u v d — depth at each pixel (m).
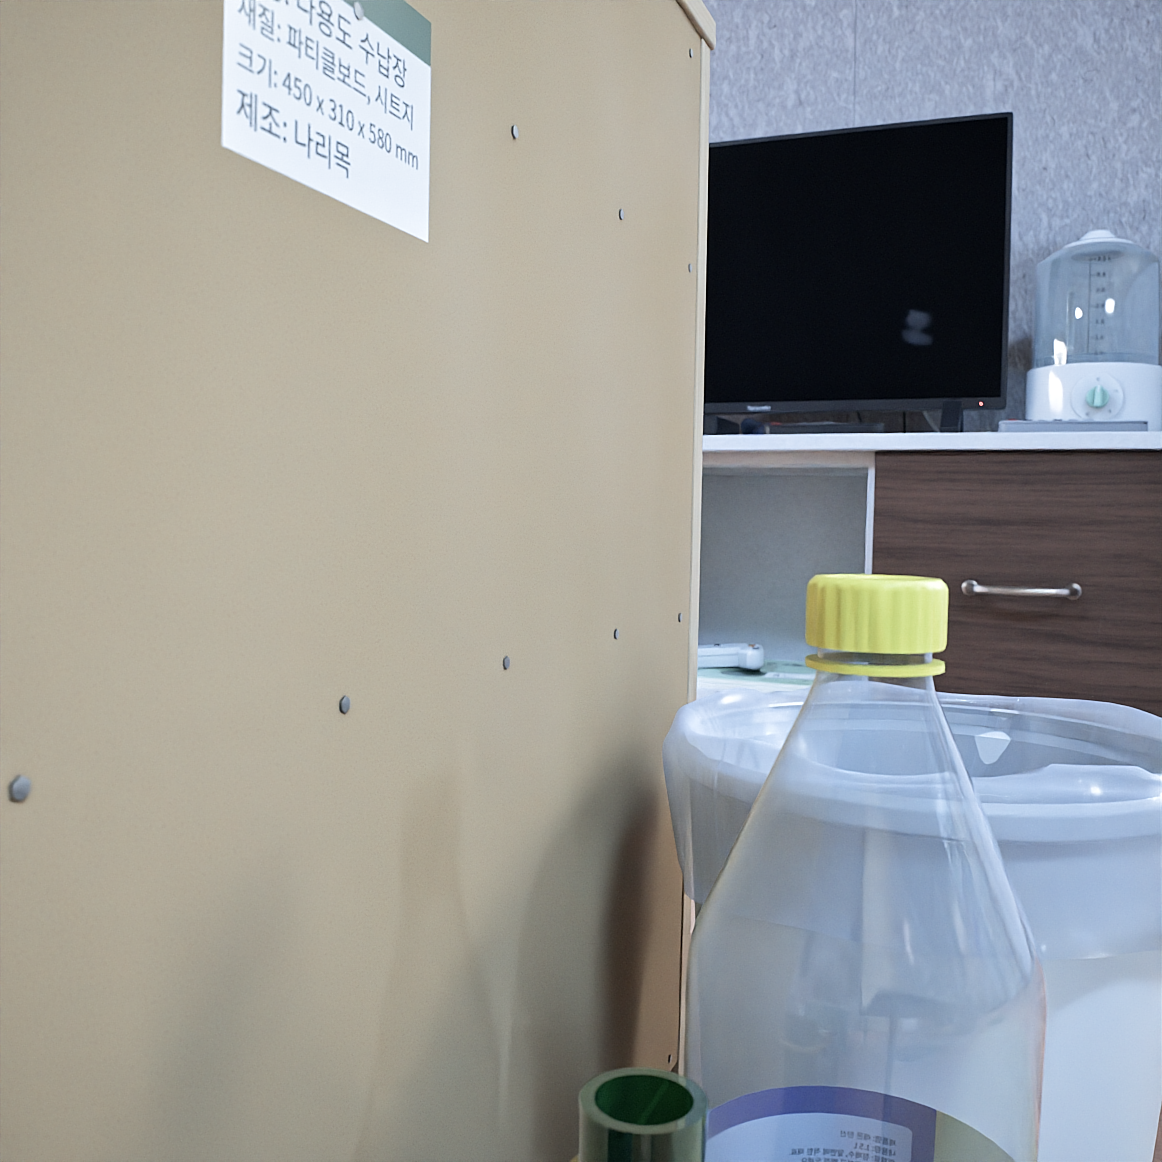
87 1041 0.199
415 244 0.296
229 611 0.232
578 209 0.402
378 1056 0.294
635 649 0.480
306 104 0.248
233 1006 0.237
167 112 0.209
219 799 0.231
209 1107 0.231
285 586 0.250
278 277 0.243
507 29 0.342
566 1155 0.426
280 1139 0.254
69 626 0.192
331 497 0.265
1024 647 1.450
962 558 1.474
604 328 0.431
